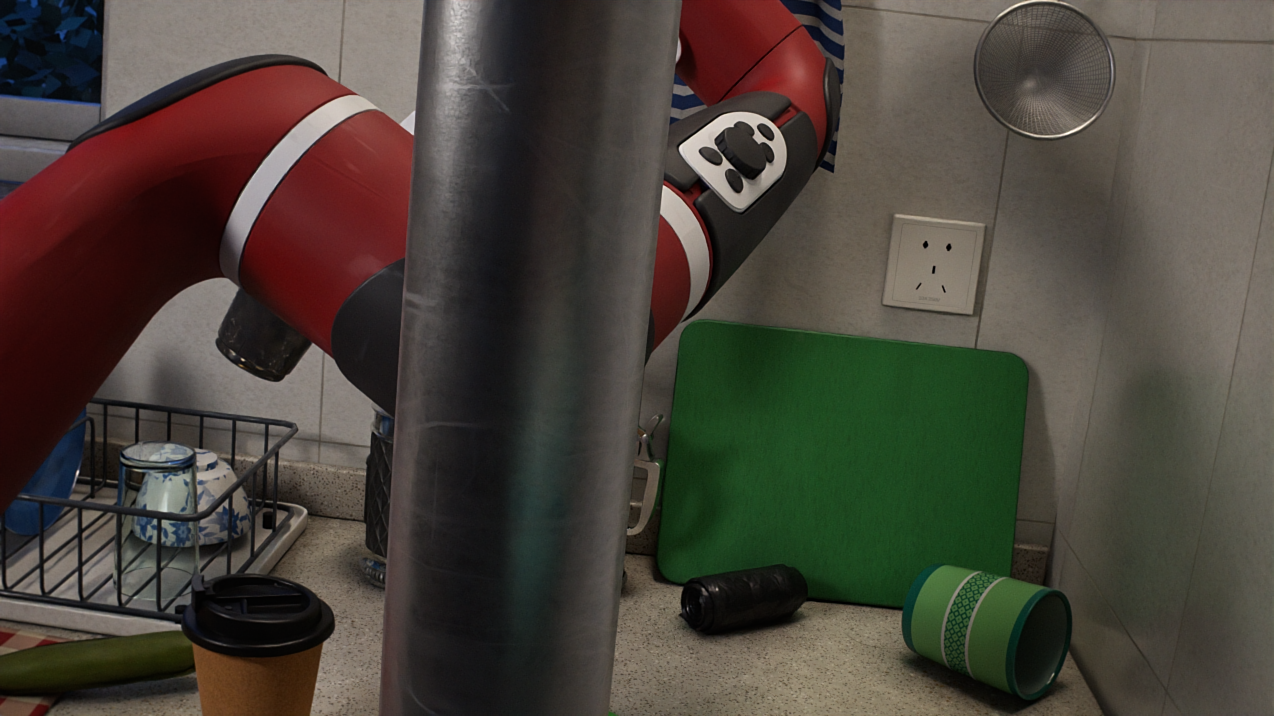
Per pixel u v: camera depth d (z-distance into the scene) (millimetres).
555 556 134
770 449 1258
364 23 1238
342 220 584
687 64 931
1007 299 1262
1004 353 1264
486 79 125
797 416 1260
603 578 139
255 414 1320
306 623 844
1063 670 1149
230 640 820
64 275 552
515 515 132
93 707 925
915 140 1237
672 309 676
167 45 1251
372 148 599
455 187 127
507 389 129
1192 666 921
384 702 143
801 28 933
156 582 1028
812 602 1243
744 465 1257
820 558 1247
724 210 727
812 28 1195
